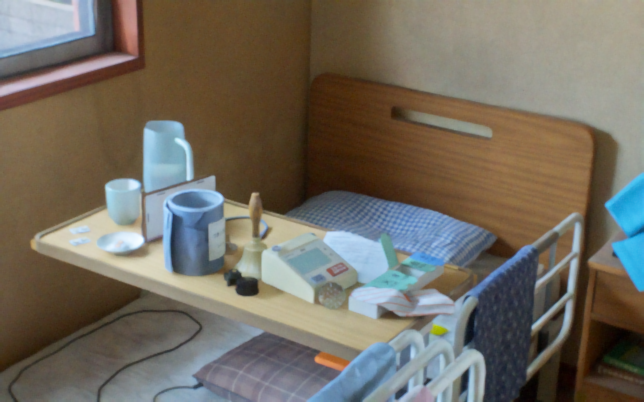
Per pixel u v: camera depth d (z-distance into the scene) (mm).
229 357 2404
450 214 3204
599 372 2703
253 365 2355
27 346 2652
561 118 2952
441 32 3123
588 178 2937
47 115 2533
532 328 2673
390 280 2045
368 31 3253
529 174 3027
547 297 2803
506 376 2512
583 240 3008
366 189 3341
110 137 2724
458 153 3128
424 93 3137
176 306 2779
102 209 2386
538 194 3030
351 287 2079
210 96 3021
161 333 2652
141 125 2809
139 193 2307
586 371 2687
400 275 2066
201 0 2897
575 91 2959
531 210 3056
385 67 3258
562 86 2974
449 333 2693
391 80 3260
